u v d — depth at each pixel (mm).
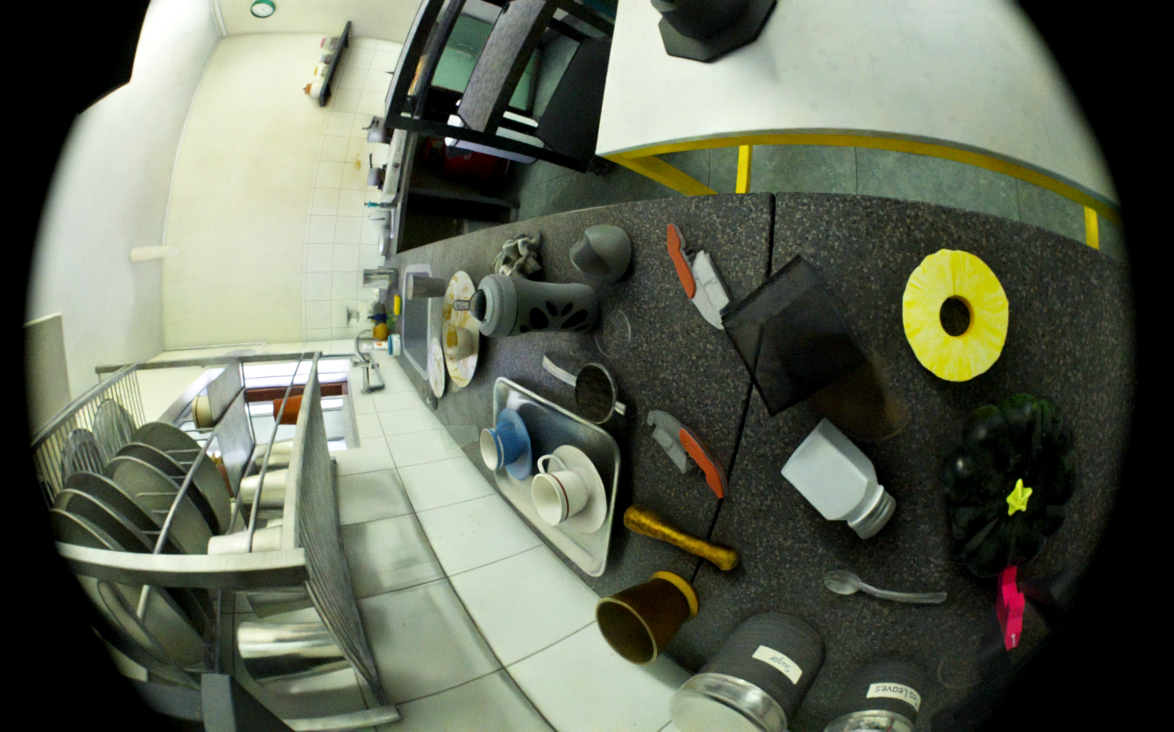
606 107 523
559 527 552
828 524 229
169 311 1135
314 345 1857
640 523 367
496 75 1050
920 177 559
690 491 350
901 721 69
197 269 1255
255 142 1305
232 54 840
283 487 266
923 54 134
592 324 453
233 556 121
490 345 720
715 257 315
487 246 718
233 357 506
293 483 222
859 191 727
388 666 281
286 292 1775
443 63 1557
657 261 372
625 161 571
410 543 537
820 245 233
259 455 316
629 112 483
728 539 310
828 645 202
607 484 453
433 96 1700
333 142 1699
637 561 414
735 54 321
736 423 307
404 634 343
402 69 764
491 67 1094
